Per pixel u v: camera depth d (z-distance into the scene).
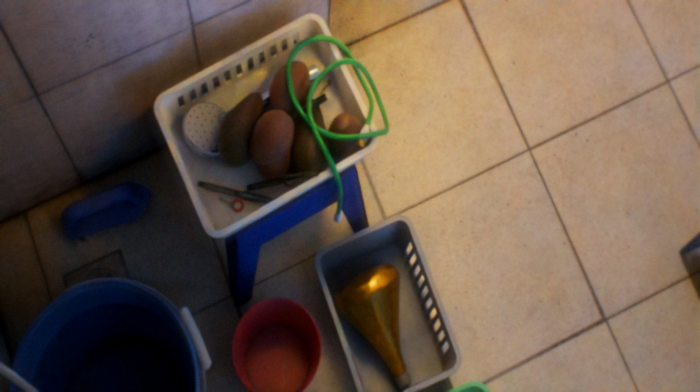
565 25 1.906
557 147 1.840
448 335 1.654
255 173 1.558
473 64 1.881
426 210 1.804
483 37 1.897
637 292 1.771
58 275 1.760
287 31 1.561
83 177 1.781
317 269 1.678
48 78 1.459
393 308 1.667
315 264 1.680
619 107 1.864
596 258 1.786
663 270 1.782
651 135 1.850
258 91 1.594
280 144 1.459
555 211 1.809
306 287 1.763
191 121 1.537
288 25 1.563
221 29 1.567
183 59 1.592
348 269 1.769
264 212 1.481
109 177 1.809
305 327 1.691
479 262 1.780
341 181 1.575
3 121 1.502
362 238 1.703
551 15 1.911
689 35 1.906
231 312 1.748
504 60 1.885
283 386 1.712
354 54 1.883
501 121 1.852
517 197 1.813
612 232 1.799
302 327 1.703
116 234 1.781
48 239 1.777
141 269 1.765
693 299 1.770
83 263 1.766
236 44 1.629
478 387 1.624
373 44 1.889
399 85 1.868
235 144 1.481
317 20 1.566
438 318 1.681
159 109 1.522
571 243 1.794
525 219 1.803
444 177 1.821
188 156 1.563
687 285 1.776
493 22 1.905
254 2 1.544
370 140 1.531
